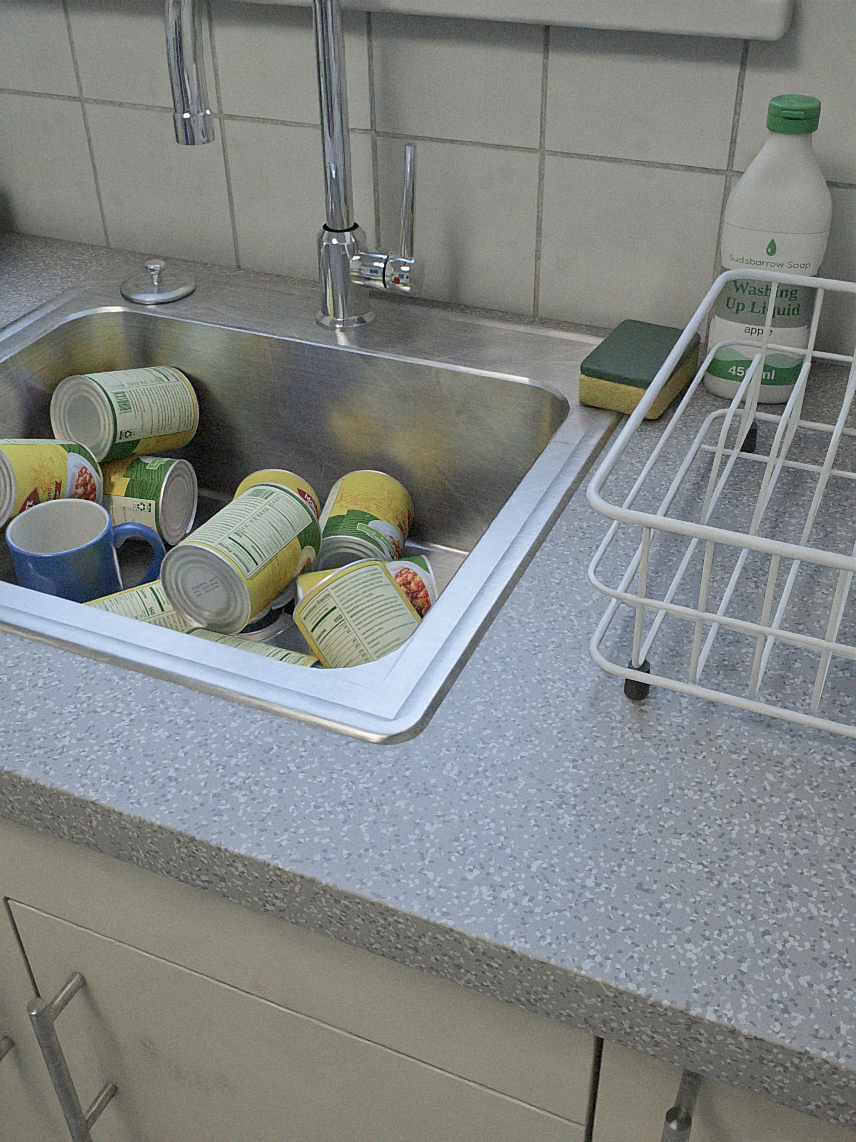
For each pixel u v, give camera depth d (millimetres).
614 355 902
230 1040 757
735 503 798
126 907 718
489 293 1053
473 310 1058
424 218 1039
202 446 1115
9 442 951
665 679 620
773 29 820
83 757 617
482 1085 668
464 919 530
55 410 1032
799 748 612
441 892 543
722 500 802
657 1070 590
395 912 538
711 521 782
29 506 946
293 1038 722
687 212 943
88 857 704
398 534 985
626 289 998
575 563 746
